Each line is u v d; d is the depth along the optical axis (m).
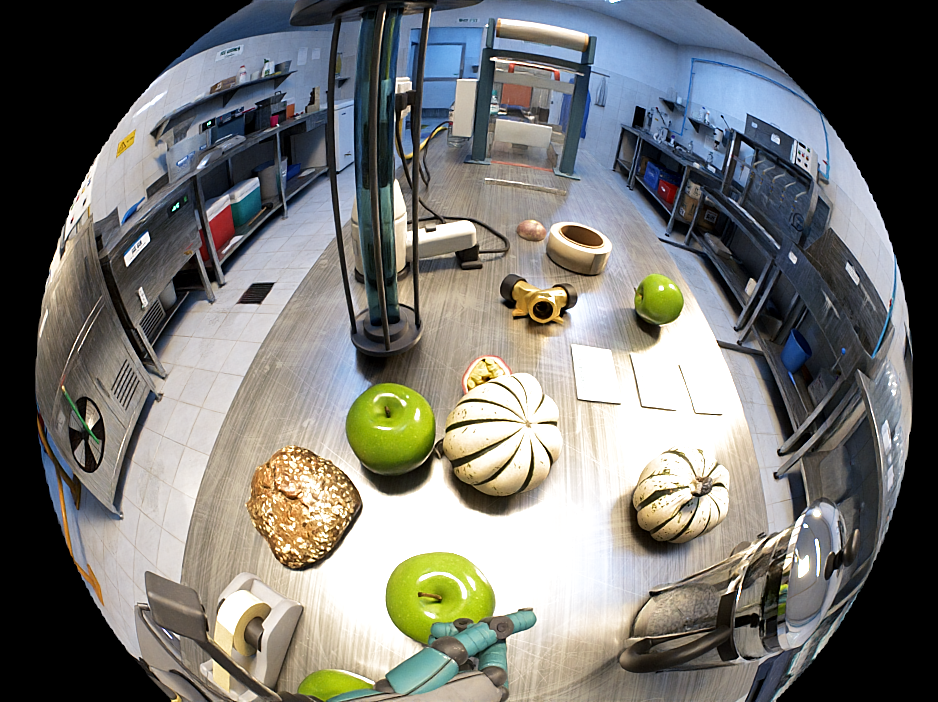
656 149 3.564
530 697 0.192
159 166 1.028
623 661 0.148
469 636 0.135
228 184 1.981
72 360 0.439
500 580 0.269
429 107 5.488
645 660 0.126
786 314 1.671
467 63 4.684
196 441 1.111
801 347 1.358
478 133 0.861
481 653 0.140
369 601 0.245
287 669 0.180
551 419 0.302
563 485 0.330
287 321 0.442
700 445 0.366
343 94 3.265
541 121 1.708
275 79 1.773
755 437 1.347
